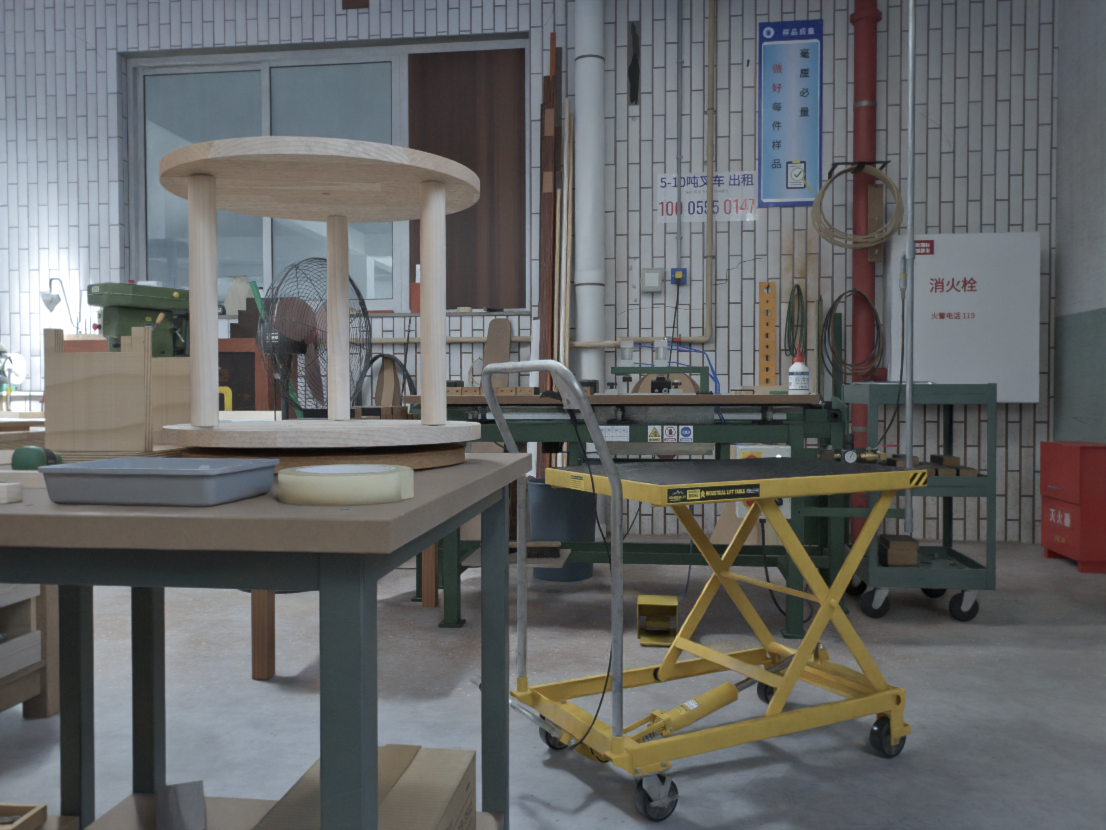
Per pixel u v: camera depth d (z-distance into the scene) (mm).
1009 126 4837
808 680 2227
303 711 2326
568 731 1885
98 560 705
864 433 4811
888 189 4921
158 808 1239
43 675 2283
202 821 1201
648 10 5064
